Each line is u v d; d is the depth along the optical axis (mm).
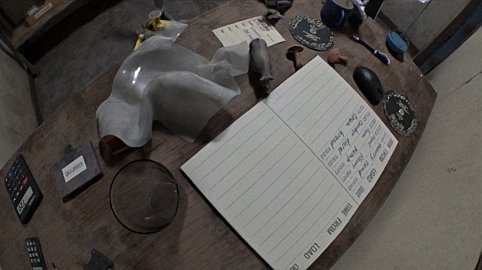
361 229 353
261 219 344
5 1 782
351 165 377
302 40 481
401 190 368
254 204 352
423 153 385
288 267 320
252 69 449
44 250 306
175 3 1536
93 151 370
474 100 265
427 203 254
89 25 1462
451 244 143
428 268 152
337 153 384
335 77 441
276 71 451
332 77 440
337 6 448
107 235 333
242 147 379
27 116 992
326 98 420
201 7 1522
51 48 1389
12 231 305
